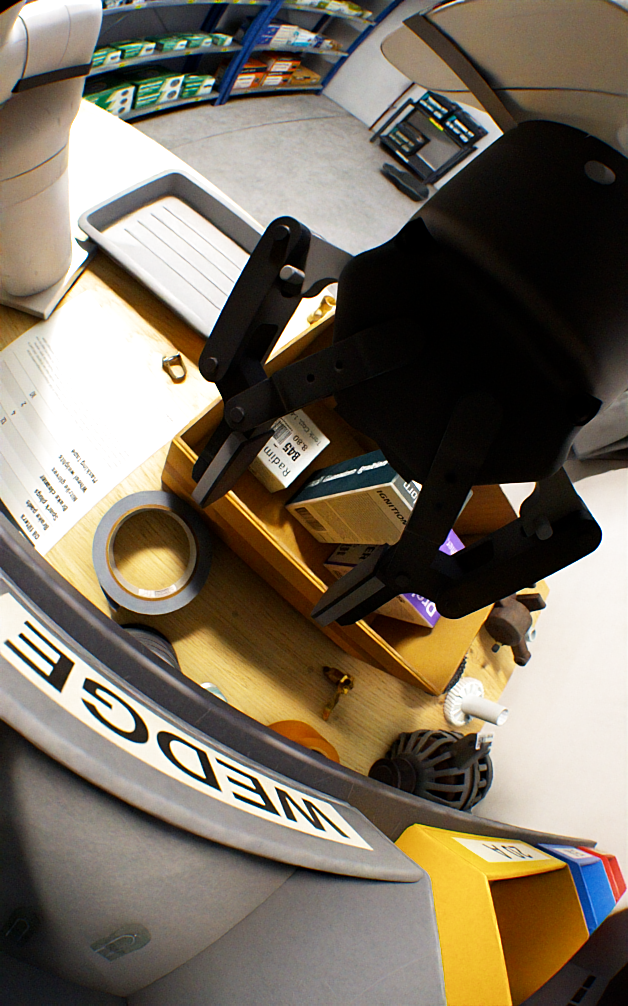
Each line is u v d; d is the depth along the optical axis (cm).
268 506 39.8
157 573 34.2
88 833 5.5
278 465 35.5
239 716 8.5
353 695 44.1
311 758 9.2
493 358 8.4
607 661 49.8
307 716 41.0
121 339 32.7
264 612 39.4
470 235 5.6
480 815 45.5
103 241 27.6
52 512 29.3
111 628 7.2
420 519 10.3
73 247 27.6
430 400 9.5
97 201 29.6
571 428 8.4
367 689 45.2
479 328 8.2
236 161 129.4
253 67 99.5
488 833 13.2
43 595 6.3
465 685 51.8
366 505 28.2
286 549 24.0
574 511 9.6
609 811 30.9
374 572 12.4
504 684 59.4
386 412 10.0
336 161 159.9
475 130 135.0
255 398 11.1
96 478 31.6
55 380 29.3
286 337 42.0
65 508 30.0
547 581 73.1
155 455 34.6
